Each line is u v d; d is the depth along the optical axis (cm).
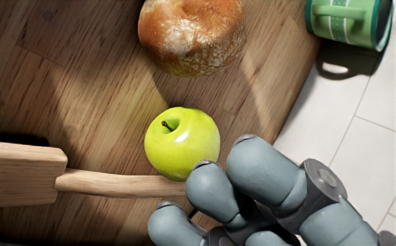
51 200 16.6
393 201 24.5
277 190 6.0
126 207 26.1
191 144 19.6
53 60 17.0
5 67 15.0
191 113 21.3
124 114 22.2
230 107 30.2
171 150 19.5
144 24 18.1
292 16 31.4
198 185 7.6
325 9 26.2
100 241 25.6
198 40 17.4
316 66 38.2
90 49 18.4
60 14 16.1
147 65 21.9
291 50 33.8
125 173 24.5
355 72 33.1
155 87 23.2
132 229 27.8
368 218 26.0
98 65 19.3
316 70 38.0
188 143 19.6
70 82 18.4
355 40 28.6
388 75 29.4
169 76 23.6
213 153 20.8
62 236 22.4
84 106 19.8
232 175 6.4
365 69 32.1
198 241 7.9
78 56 18.0
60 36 16.7
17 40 14.9
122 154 23.6
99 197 23.6
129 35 19.9
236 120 31.8
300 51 35.3
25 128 17.3
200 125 20.5
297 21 32.4
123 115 22.2
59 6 15.8
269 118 36.2
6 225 18.5
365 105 30.8
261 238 7.3
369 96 30.7
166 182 24.4
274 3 28.5
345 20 27.7
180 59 18.1
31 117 17.4
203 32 17.3
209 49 17.9
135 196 21.3
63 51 17.2
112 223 25.8
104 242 26.0
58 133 19.1
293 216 6.3
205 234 8.5
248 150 6.3
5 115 16.1
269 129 37.2
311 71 38.6
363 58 32.7
